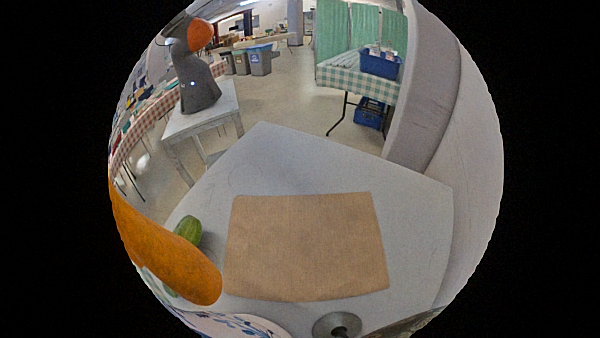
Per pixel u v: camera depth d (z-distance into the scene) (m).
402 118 0.629
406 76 0.642
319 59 2.527
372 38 1.886
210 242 0.223
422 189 0.283
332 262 0.209
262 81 2.846
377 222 0.246
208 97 0.644
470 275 0.078
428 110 0.536
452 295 0.102
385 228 0.239
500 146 0.100
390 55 0.915
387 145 0.933
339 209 0.265
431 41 0.324
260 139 0.381
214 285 0.123
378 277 0.187
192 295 0.086
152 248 0.066
